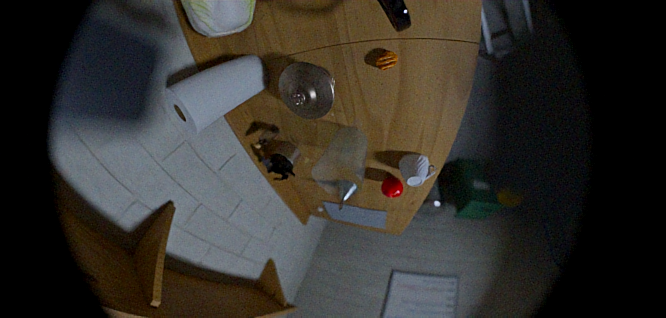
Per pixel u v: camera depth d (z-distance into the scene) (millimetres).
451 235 988
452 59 191
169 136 269
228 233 437
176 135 286
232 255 441
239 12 185
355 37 235
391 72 256
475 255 759
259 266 569
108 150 133
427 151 339
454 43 172
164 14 177
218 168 414
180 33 234
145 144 216
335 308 789
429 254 940
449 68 204
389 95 288
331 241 1259
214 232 386
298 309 809
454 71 202
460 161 1132
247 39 302
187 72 287
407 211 555
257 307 328
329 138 436
